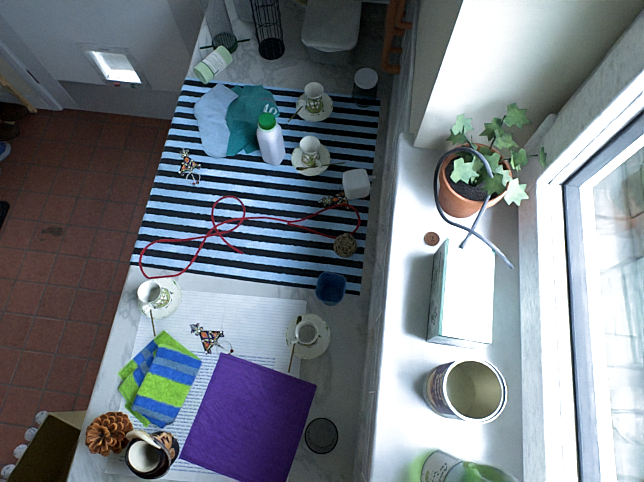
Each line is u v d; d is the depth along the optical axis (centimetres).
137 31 170.5
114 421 86.9
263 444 91.2
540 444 49.2
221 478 89.2
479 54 52.5
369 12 131.6
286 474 89.3
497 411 48.9
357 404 93.9
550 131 56.7
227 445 91.2
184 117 119.0
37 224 207.5
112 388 95.3
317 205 109.9
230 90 120.6
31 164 218.6
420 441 57.6
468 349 61.6
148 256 105.5
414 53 88.2
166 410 91.7
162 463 81.9
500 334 62.2
